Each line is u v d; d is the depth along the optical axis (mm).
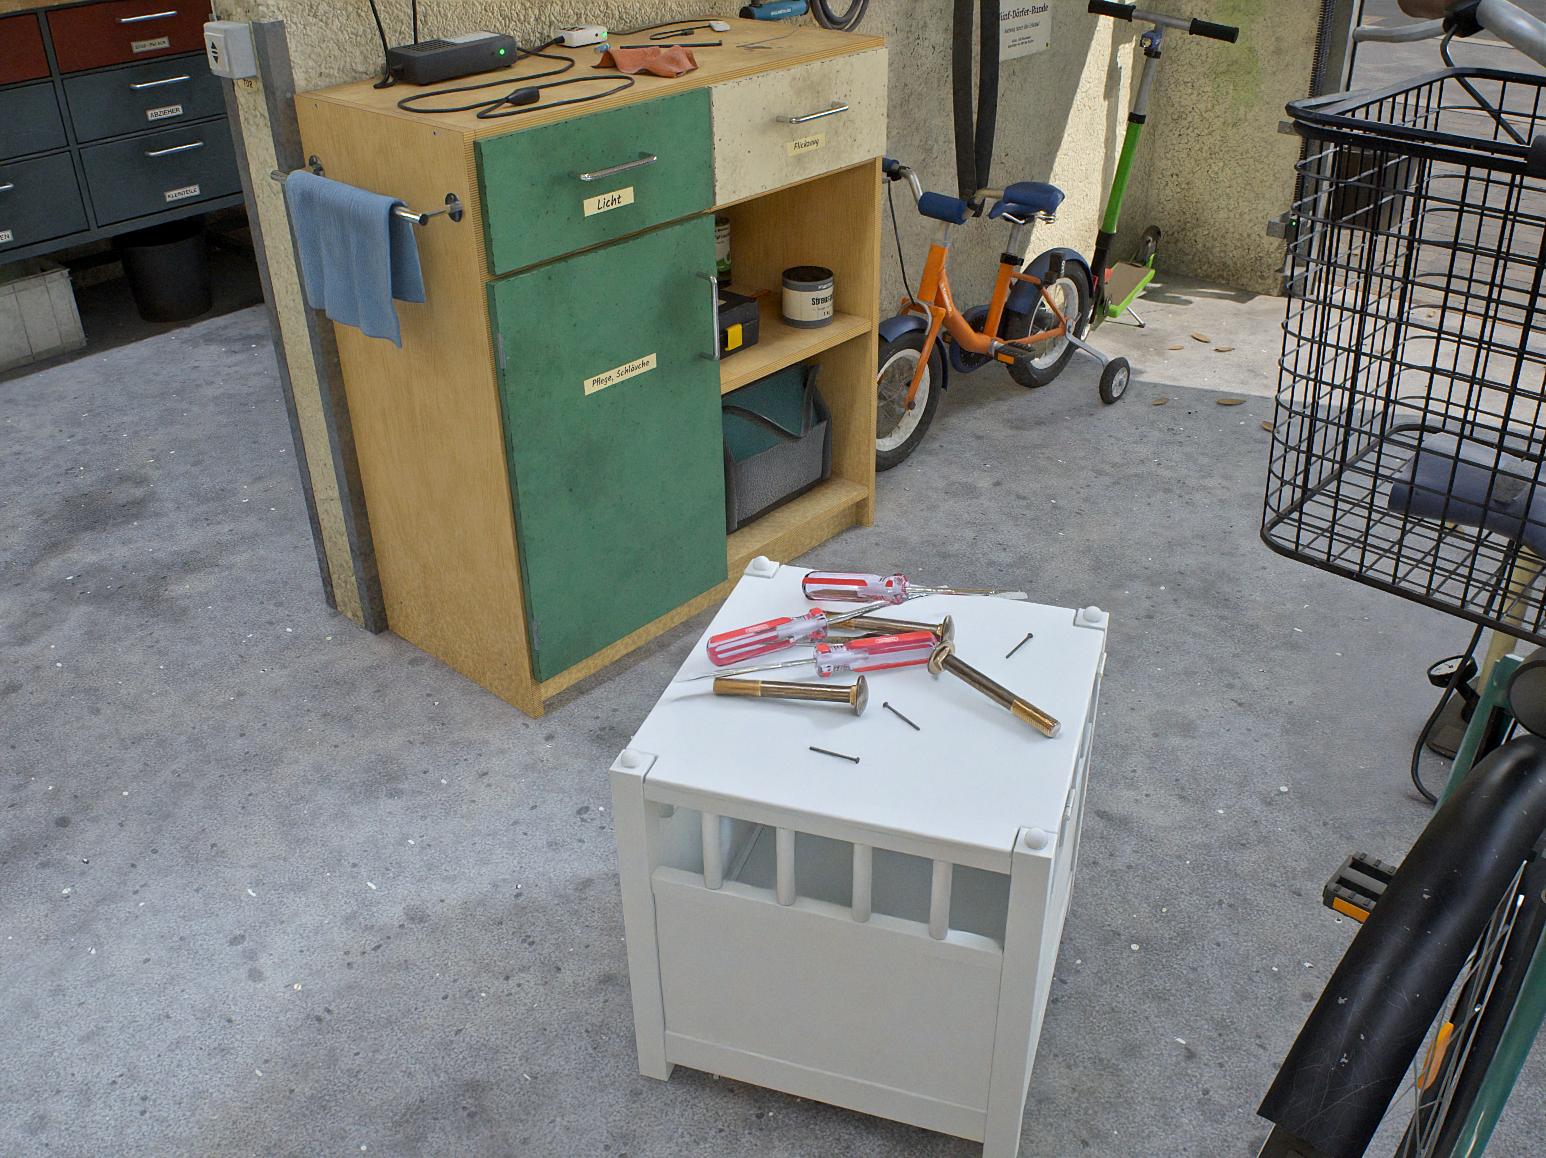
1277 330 3564
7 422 3205
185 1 3380
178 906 1826
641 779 1349
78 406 3276
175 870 1886
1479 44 7103
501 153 1745
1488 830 796
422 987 1701
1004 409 3158
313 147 1964
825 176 2417
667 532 2225
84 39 3234
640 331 2029
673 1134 1512
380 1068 1594
